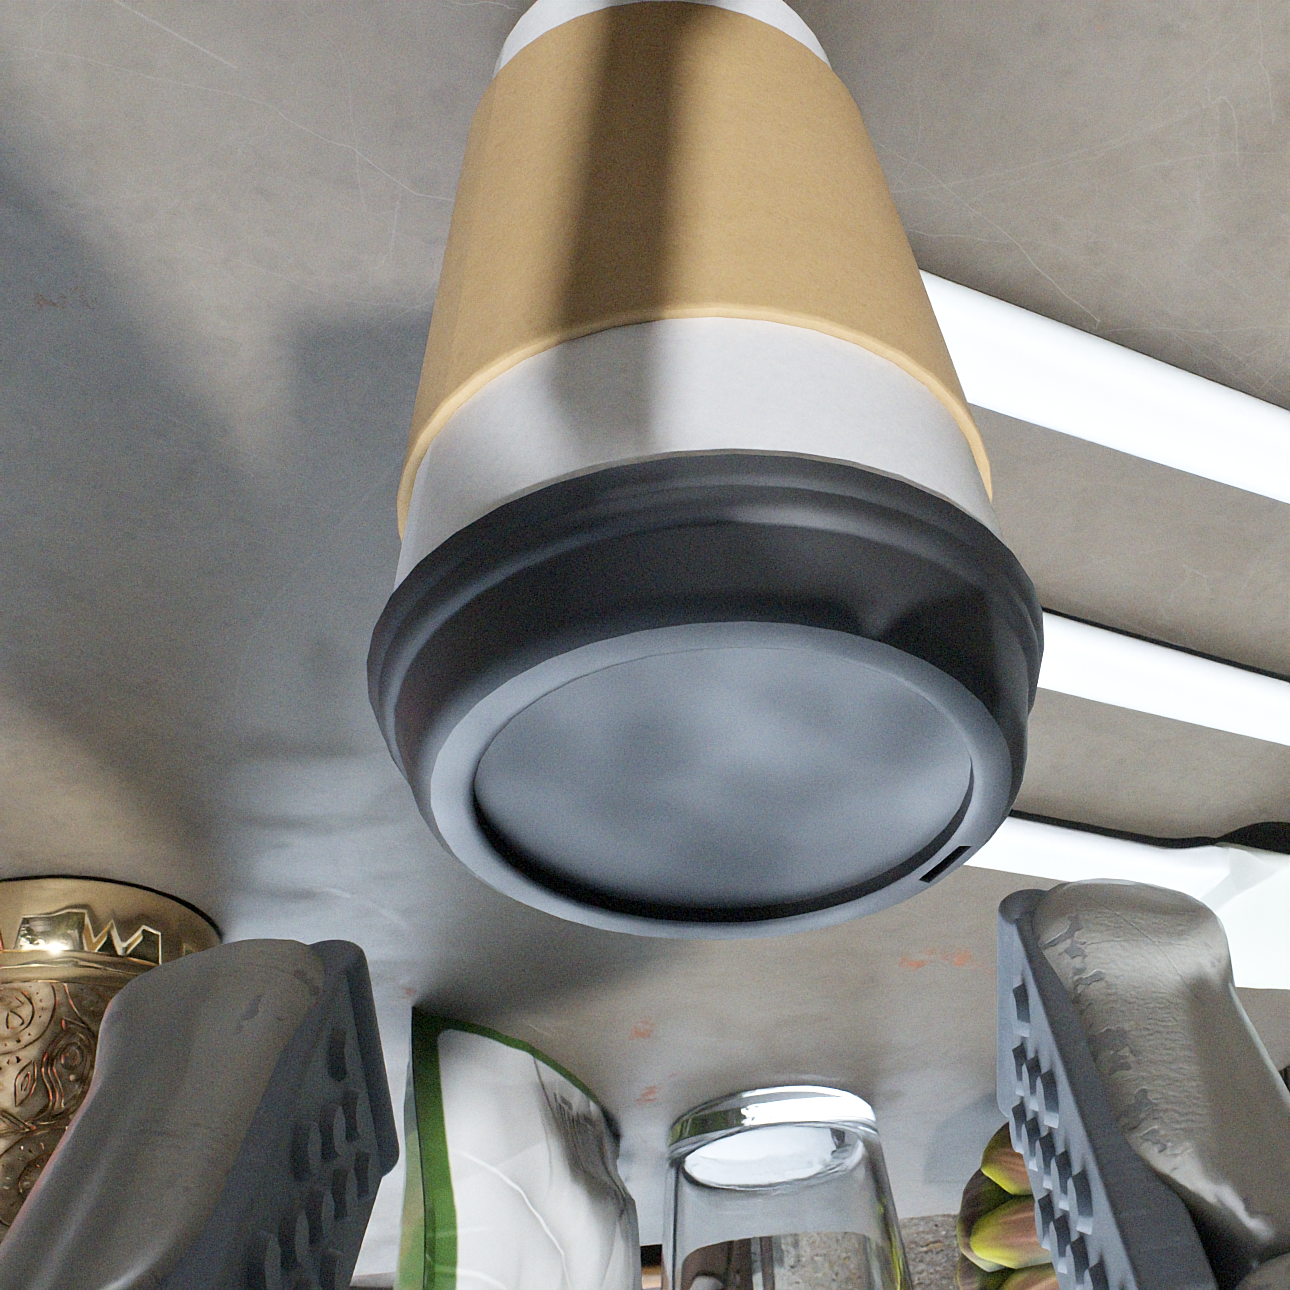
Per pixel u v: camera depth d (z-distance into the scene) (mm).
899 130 238
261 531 281
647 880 182
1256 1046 93
